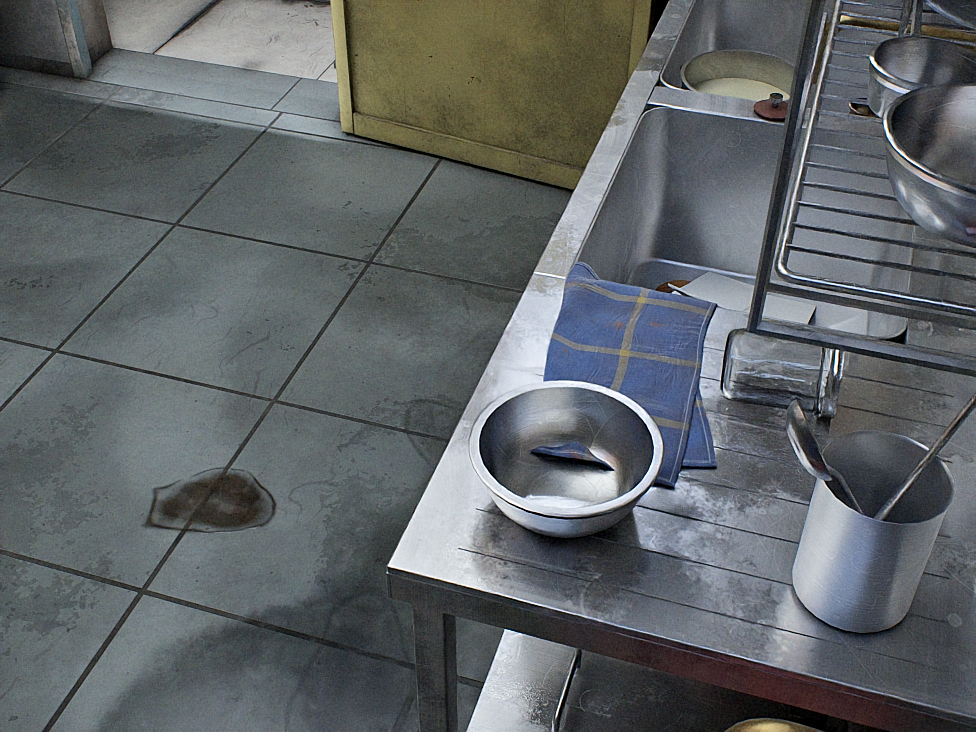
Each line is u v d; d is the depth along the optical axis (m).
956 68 0.921
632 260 1.982
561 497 1.193
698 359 1.358
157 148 3.436
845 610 1.049
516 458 1.221
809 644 1.060
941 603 1.096
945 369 0.740
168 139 3.477
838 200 1.847
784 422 1.285
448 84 3.233
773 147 1.827
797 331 0.761
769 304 1.882
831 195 1.846
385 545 2.273
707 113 1.828
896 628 1.074
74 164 3.365
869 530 0.981
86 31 3.792
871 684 1.028
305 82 3.759
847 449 1.058
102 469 2.428
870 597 1.030
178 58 3.891
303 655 2.077
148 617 2.140
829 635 1.068
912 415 1.295
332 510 2.343
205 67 3.838
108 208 3.188
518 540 1.154
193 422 2.538
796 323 1.423
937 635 1.068
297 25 4.088
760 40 2.303
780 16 2.263
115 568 2.227
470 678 2.042
